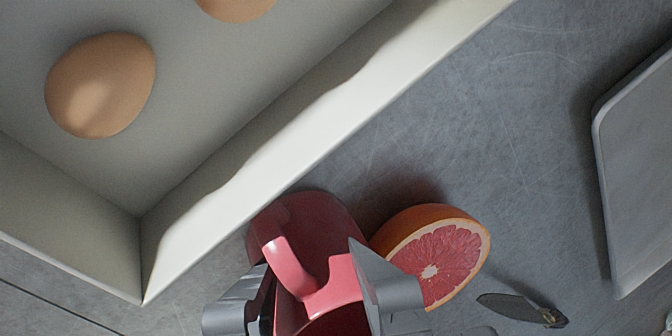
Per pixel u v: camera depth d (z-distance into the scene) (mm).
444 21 211
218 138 257
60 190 219
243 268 332
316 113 226
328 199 308
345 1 236
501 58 304
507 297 475
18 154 207
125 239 243
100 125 185
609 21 321
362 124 205
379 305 185
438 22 213
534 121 355
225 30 222
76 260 197
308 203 297
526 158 380
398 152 320
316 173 304
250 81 244
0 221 171
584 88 356
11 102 201
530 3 285
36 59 195
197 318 346
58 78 174
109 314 310
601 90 366
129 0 197
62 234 200
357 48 239
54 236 194
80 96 174
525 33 299
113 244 230
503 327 576
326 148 207
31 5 181
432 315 479
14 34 185
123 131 233
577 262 549
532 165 389
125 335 332
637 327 879
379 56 223
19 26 184
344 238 276
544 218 450
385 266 218
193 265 217
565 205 452
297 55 245
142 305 221
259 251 287
